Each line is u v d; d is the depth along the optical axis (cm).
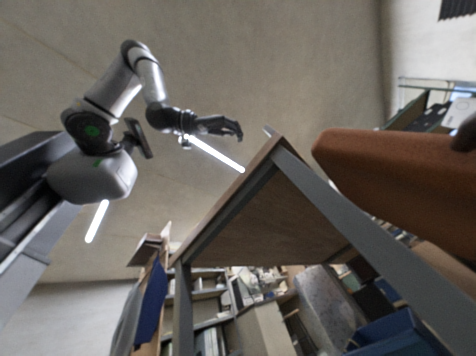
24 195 36.4
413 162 24.0
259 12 147.1
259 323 171.5
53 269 262.3
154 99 34.1
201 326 159.9
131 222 256.9
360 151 30.4
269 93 200.4
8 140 142.2
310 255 115.6
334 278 139.5
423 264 13.3
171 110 33.7
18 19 105.9
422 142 24.0
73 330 260.9
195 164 229.2
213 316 203.1
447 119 123.7
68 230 224.5
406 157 24.8
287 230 68.1
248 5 141.4
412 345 44.7
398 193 31.2
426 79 224.1
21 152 38.4
